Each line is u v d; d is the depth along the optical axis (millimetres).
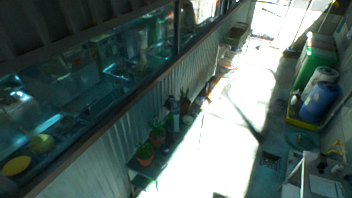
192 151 3079
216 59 3998
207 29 3186
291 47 5912
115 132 1790
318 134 3667
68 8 1027
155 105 2346
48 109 3840
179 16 2164
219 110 4042
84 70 3933
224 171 3011
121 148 1962
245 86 4722
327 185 1929
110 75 3217
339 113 3186
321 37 4667
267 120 3886
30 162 1744
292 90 4453
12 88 3425
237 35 3984
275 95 4508
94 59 4300
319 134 3669
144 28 5335
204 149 3300
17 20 868
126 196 2471
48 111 3799
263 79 4987
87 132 1501
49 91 3508
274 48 6160
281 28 5752
